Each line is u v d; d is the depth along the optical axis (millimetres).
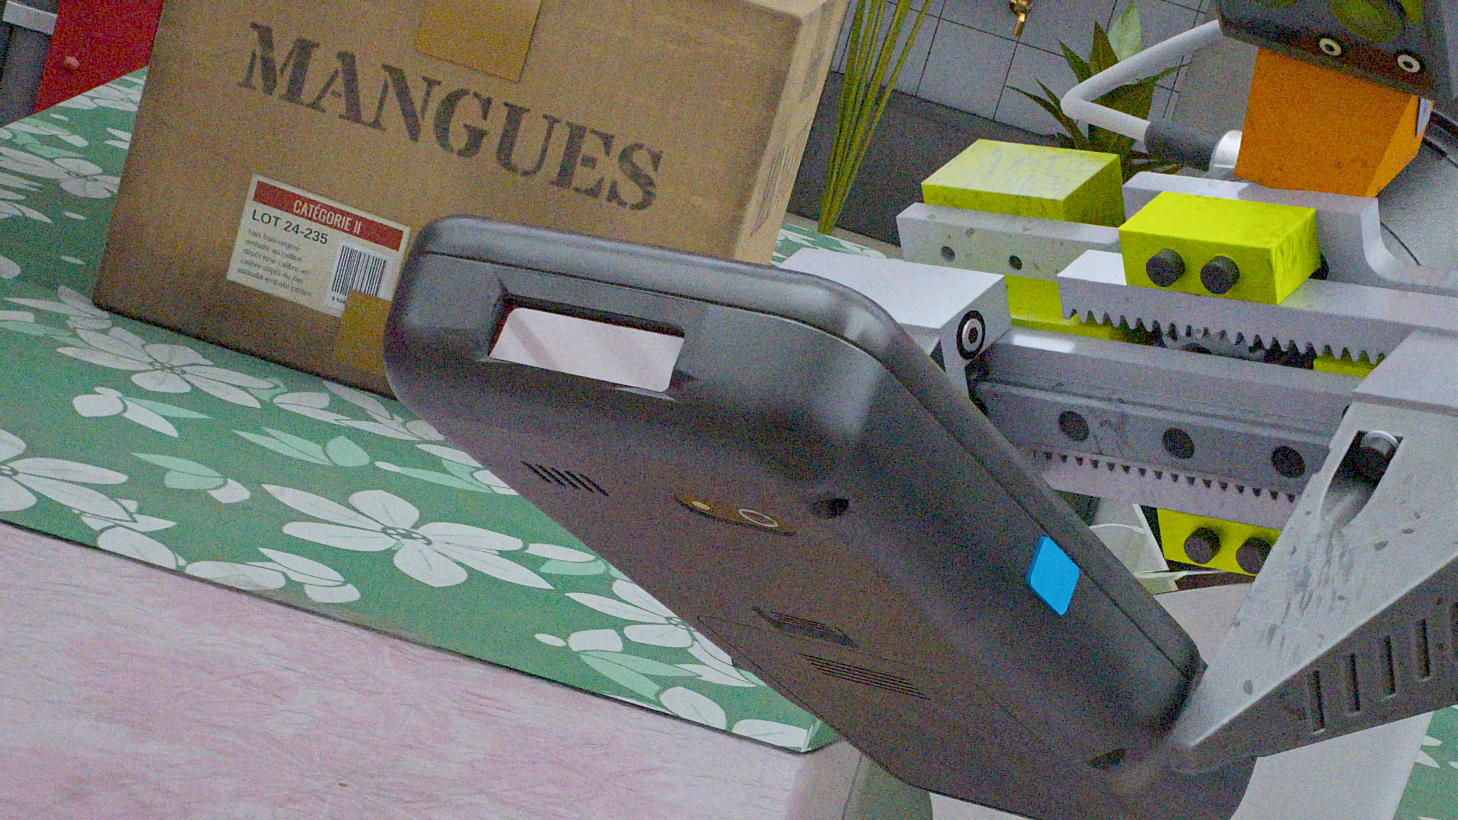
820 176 7469
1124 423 525
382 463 1345
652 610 1253
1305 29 508
